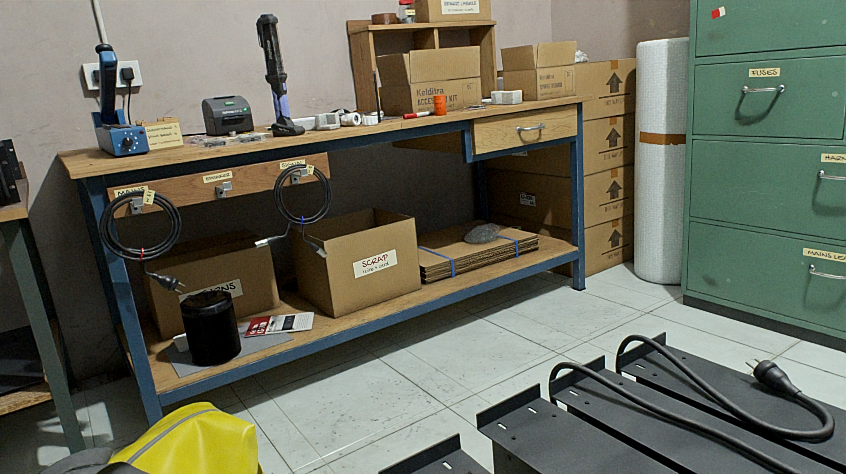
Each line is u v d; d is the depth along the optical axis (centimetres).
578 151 241.8
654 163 243.9
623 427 83.3
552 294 258.3
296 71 244.3
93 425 187.8
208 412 126.0
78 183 200.2
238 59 230.3
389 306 207.4
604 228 275.1
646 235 255.7
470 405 179.0
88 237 212.1
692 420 81.6
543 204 277.9
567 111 230.9
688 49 226.2
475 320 239.2
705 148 210.6
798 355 189.4
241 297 208.0
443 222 302.7
